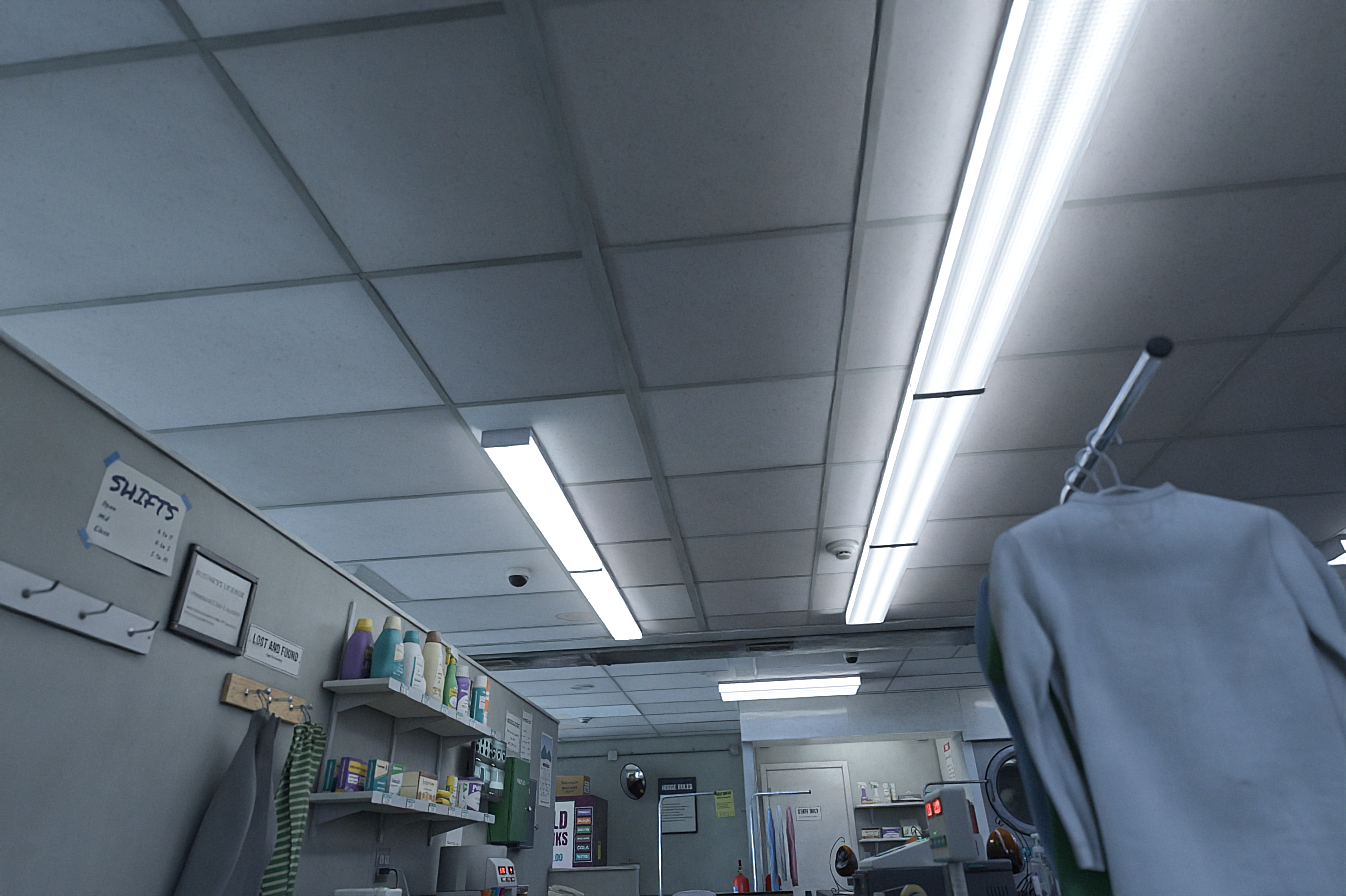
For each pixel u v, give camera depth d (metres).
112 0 1.303
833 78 1.470
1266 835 1.009
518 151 1.596
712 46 1.406
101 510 1.835
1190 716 1.090
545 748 5.378
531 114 1.520
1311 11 1.381
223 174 1.626
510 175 1.649
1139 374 1.129
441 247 1.830
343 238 1.796
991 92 1.465
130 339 2.096
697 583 3.989
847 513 3.269
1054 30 1.310
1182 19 1.387
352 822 2.828
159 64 1.406
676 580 3.946
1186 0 1.357
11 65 1.396
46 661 1.664
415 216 1.742
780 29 1.382
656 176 1.664
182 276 1.892
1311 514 3.423
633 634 4.580
